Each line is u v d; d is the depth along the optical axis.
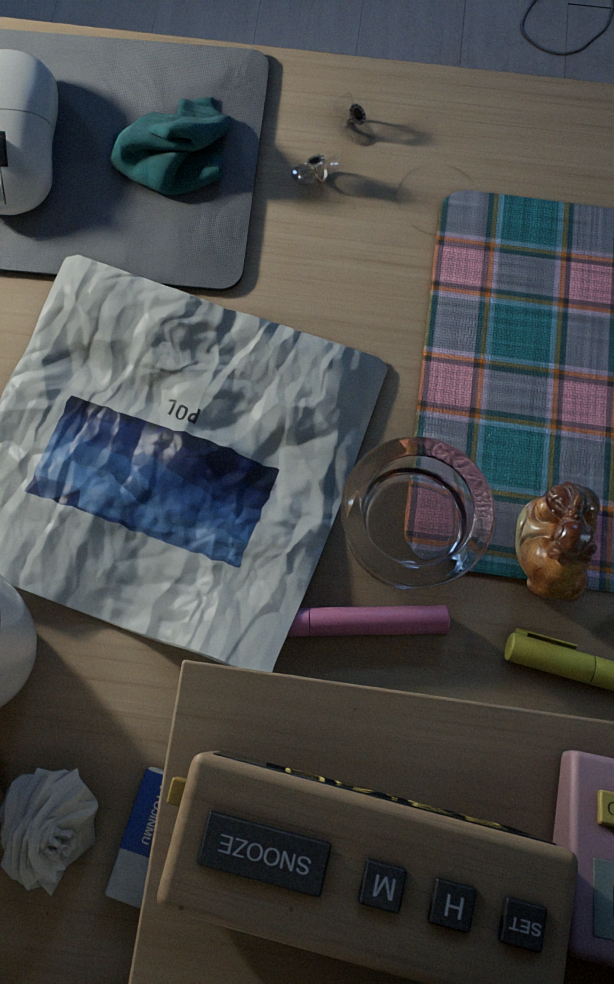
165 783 0.327
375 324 0.500
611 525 0.461
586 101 0.546
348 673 0.441
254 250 0.515
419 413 0.481
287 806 0.264
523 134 0.538
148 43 0.556
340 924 0.254
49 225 0.517
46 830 0.384
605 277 0.506
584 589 0.430
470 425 0.479
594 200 0.524
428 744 0.330
